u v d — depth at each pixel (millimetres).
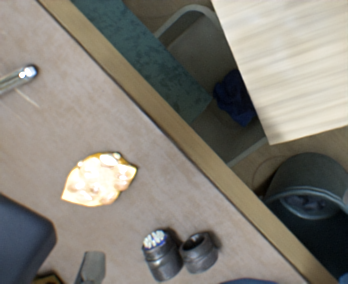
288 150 1131
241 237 393
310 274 407
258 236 389
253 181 1183
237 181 417
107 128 389
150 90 407
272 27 495
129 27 501
